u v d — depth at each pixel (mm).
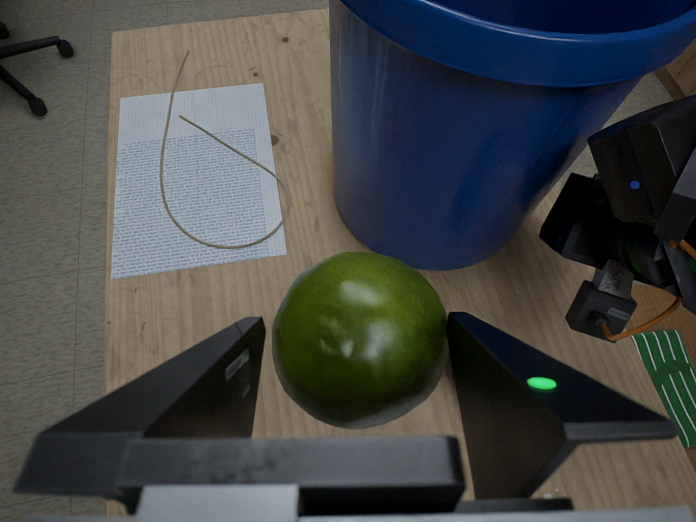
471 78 284
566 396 85
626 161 279
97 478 70
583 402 82
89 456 73
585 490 453
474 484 134
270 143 631
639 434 72
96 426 78
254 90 675
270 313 522
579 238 400
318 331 153
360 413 156
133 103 654
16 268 1322
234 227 569
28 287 1298
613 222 362
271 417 471
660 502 450
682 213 258
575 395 85
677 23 253
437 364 163
